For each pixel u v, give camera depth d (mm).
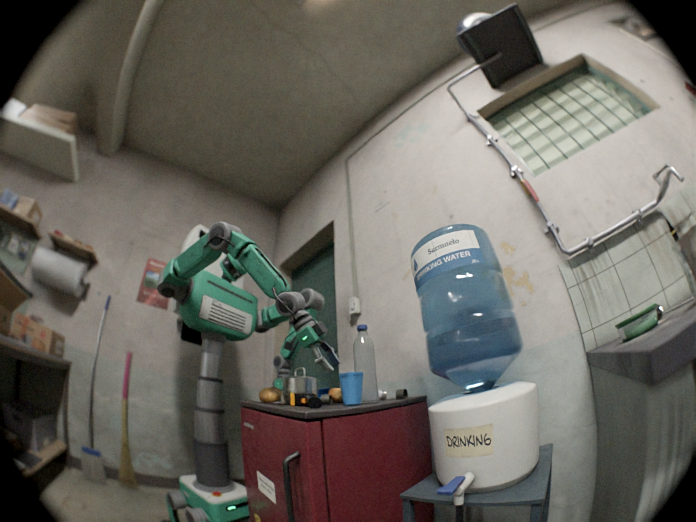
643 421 79
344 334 1259
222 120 1582
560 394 459
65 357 661
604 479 159
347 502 390
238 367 1699
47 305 631
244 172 2151
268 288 670
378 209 1358
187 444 1111
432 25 981
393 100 1612
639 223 342
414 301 996
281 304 650
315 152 2060
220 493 541
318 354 629
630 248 369
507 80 839
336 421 491
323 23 990
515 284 690
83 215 1009
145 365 1156
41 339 426
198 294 841
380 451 530
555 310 558
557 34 526
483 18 574
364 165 1627
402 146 1366
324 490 378
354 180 1661
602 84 454
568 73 586
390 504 455
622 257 392
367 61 1295
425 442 666
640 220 338
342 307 1338
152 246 1493
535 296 624
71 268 755
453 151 1046
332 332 1623
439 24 964
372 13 930
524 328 624
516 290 682
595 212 491
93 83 658
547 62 627
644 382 95
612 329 382
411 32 1056
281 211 2692
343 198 1694
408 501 361
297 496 378
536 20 628
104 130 999
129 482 614
